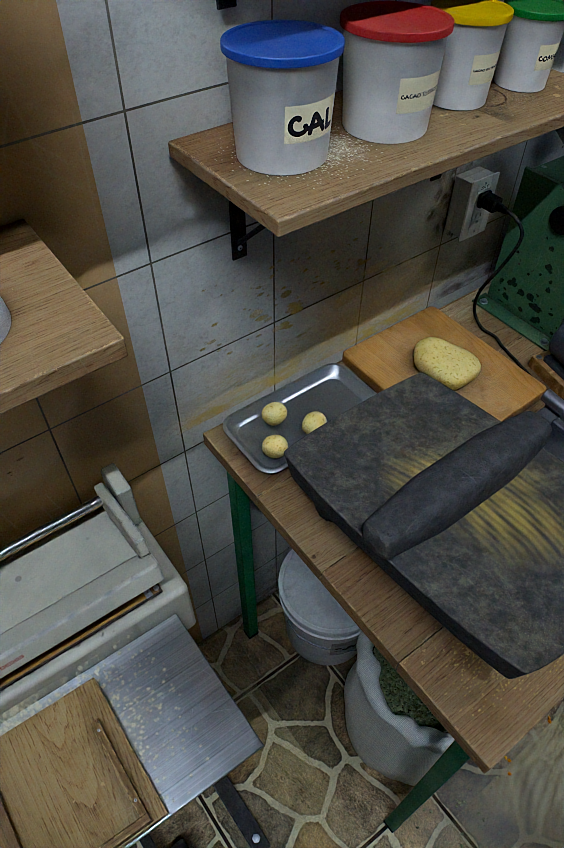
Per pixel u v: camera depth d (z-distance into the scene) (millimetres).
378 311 1213
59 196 682
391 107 663
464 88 740
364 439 915
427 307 1275
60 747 783
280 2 693
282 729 1539
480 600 704
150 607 881
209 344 981
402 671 815
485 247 1309
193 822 1400
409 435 916
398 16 644
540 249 1161
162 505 1177
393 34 602
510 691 786
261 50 568
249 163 649
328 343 1177
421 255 1183
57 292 579
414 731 1156
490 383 1128
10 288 584
